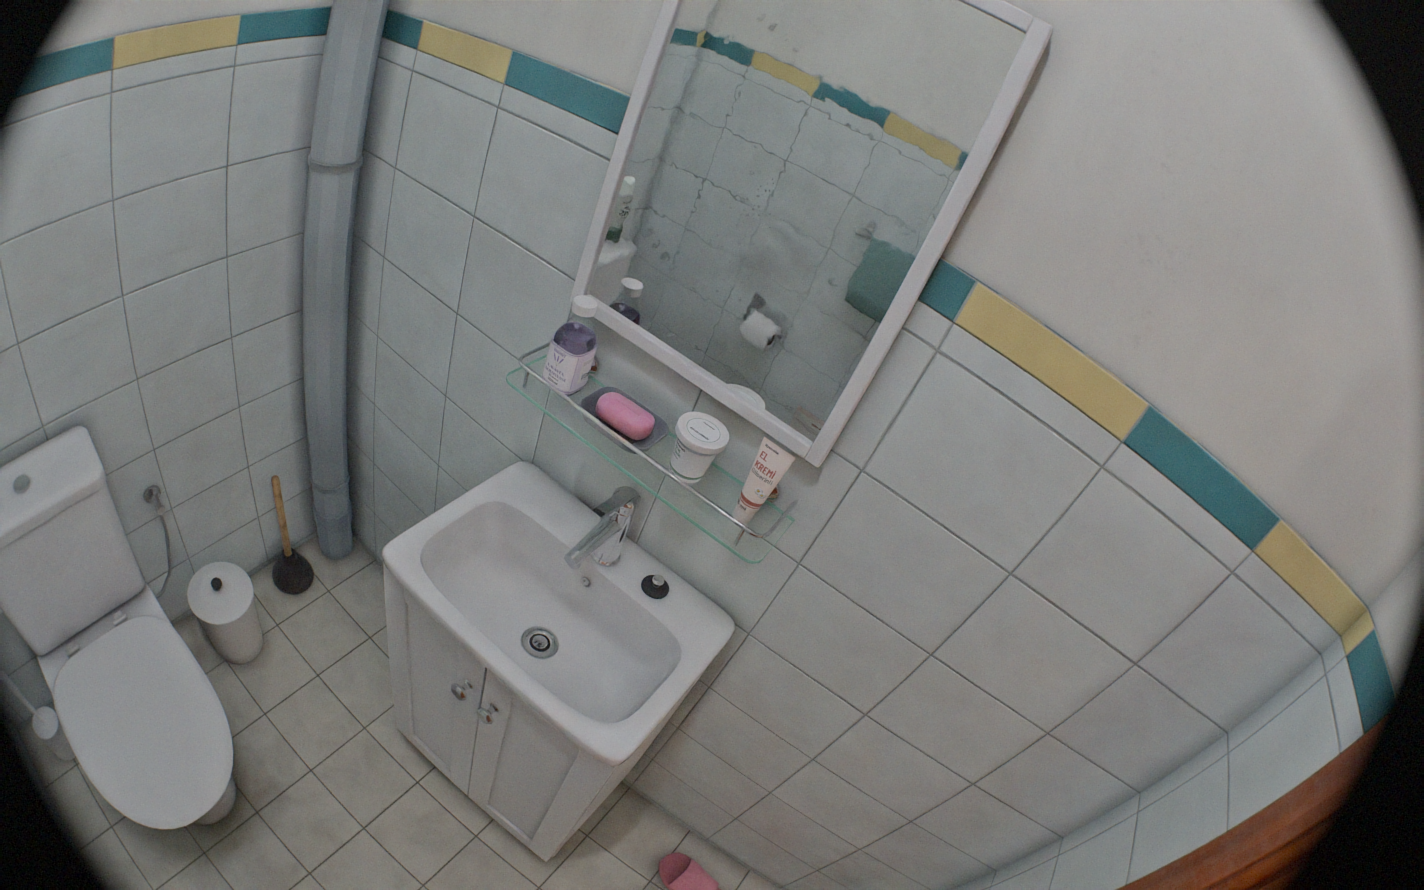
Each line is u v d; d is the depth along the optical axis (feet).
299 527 5.690
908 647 3.099
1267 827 1.515
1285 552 1.884
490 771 3.779
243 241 3.594
